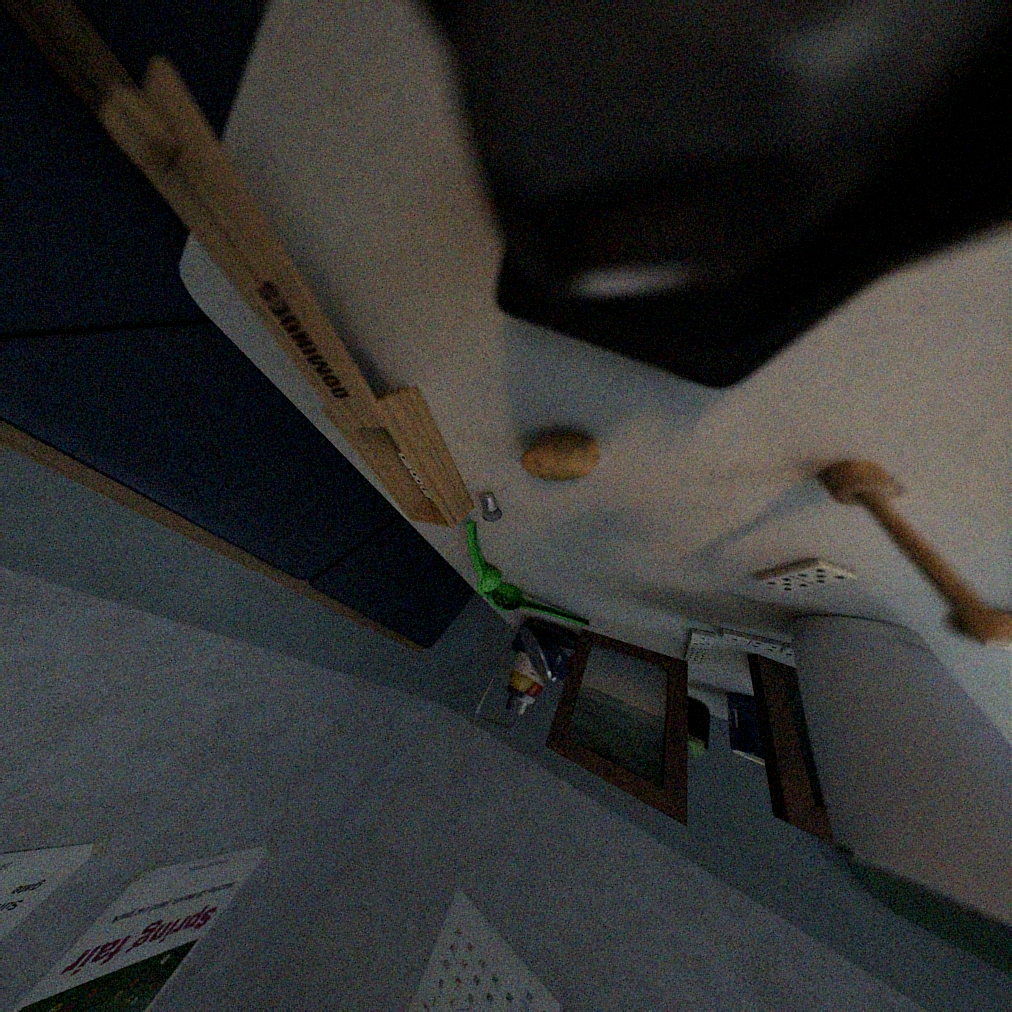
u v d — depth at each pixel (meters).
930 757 0.145
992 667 0.198
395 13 0.087
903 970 0.507
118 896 0.472
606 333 0.111
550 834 0.767
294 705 0.682
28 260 0.340
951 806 0.131
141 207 0.400
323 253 0.156
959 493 0.126
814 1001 0.506
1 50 0.313
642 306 0.104
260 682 0.620
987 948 0.486
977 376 0.098
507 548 0.369
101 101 0.402
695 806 0.736
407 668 0.982
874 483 0.117
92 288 0.377
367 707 0.856
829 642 0.208
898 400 0.110
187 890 0.543
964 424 0.108
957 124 0.059
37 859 0.406
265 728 0.634
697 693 0.547
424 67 0.093
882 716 0.164
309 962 0.700
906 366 0.102
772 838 0.662
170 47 0.296
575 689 0.431
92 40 0.351
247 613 0.592
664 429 0.157
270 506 0.568
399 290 0.156
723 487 0.171
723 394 0.133
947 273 0.084
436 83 0.095
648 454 0.174
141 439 0.427
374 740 0.886
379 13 0.088
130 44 0.307
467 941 0.661
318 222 0.145
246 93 0.116
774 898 0.599
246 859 0.620
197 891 0.555
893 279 0.089
